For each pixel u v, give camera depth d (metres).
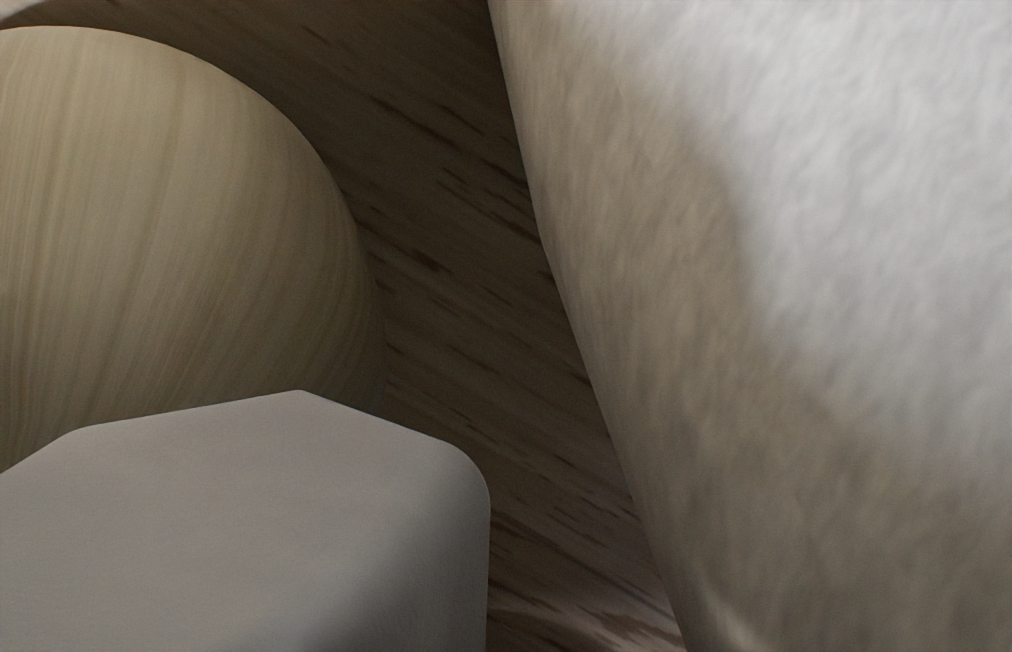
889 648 0.135
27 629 0.118
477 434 0.319
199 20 0.271
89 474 0.141
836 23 0.158
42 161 0.228
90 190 0.227
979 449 0.131
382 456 0.155
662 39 0.178
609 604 0.344
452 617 0.151
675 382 0.167
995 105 0.138
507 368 0.312
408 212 0.293
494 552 0.333
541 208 0.207
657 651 0.351
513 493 0.327
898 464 0.138
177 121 0.235
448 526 0.150
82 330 0.224
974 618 0.128
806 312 0.151
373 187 0.290
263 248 0.234
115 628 0.119
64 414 0.224
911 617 0.134
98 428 0.151
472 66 0.280
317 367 0.237
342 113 0.282
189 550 0.131
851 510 0.141
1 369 0.223
